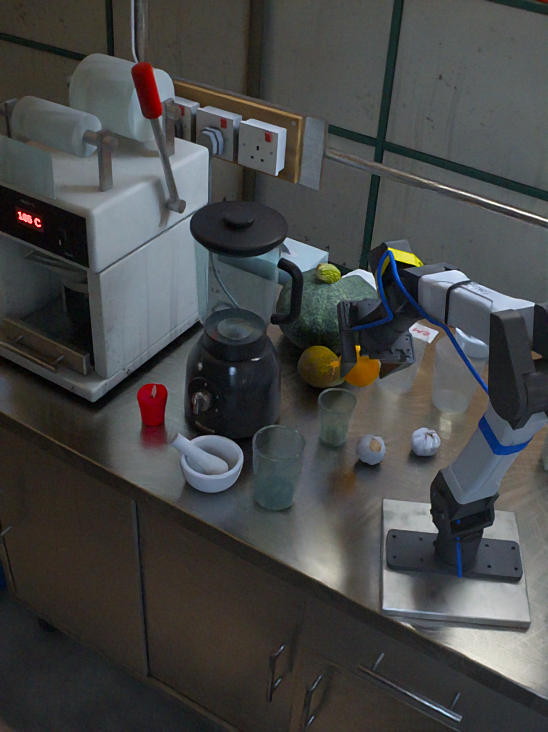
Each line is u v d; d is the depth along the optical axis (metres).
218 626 1.598
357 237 3.200
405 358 1.357
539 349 1.021
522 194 2.767
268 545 1.291
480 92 2.668
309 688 1.386
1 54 3.698
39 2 3.432
